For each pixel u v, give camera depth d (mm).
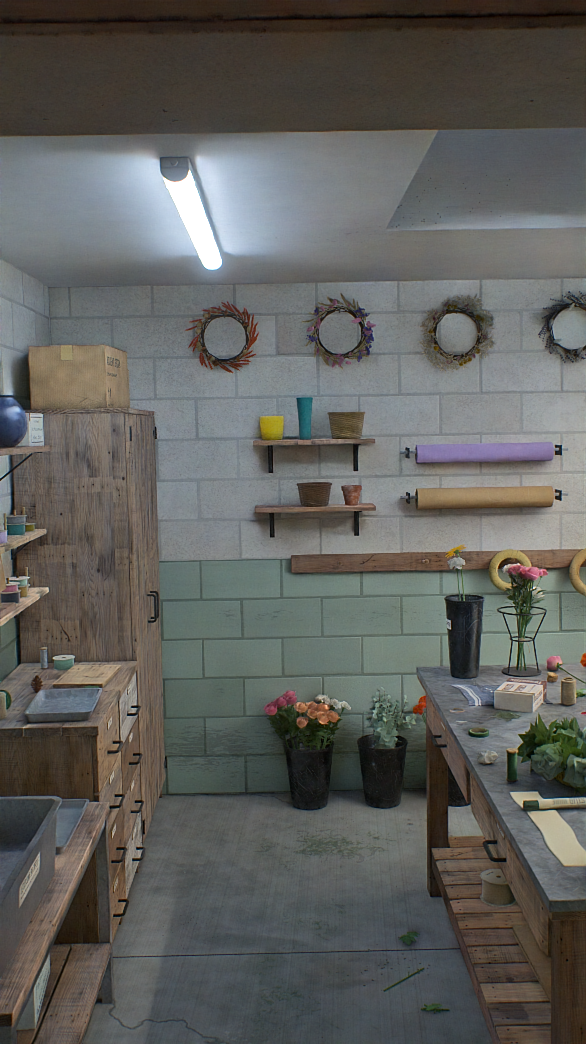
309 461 5057
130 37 631
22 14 623
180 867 4342
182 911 3945
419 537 5099
